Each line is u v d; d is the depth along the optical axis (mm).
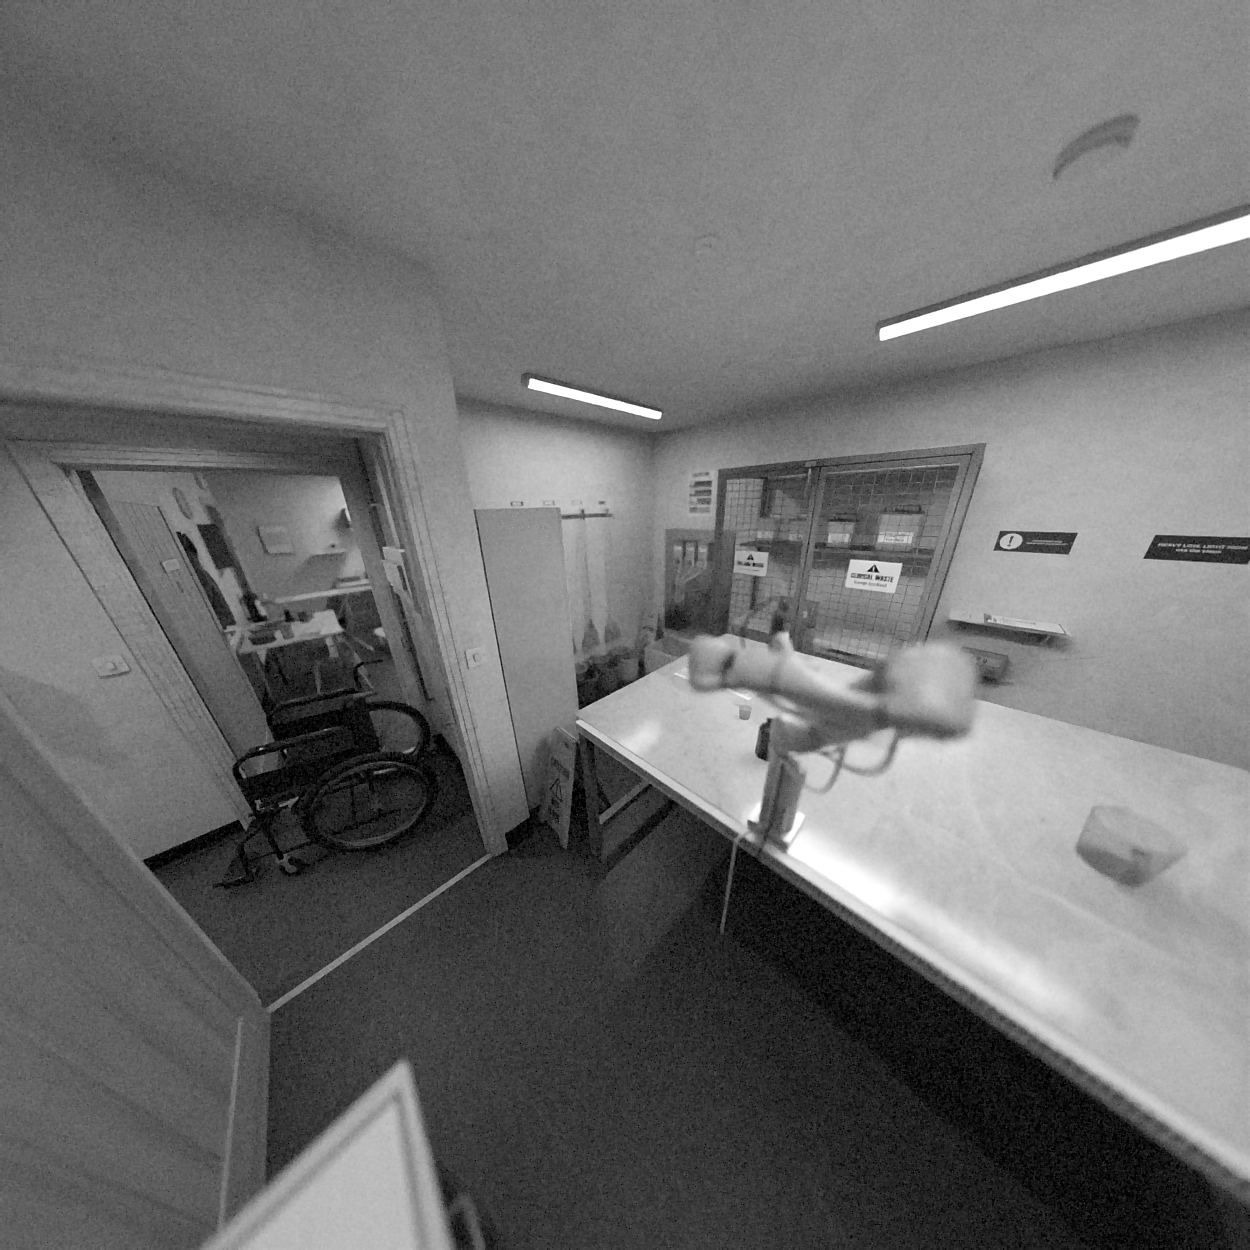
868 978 1238
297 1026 1149
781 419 2553
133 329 679
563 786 1770
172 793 1660
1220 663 1497
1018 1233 775
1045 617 1858
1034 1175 845
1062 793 947
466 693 1406
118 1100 619
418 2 466
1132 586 1618
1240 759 1523
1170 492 1474
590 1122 954
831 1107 964
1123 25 498
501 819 1725
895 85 578
